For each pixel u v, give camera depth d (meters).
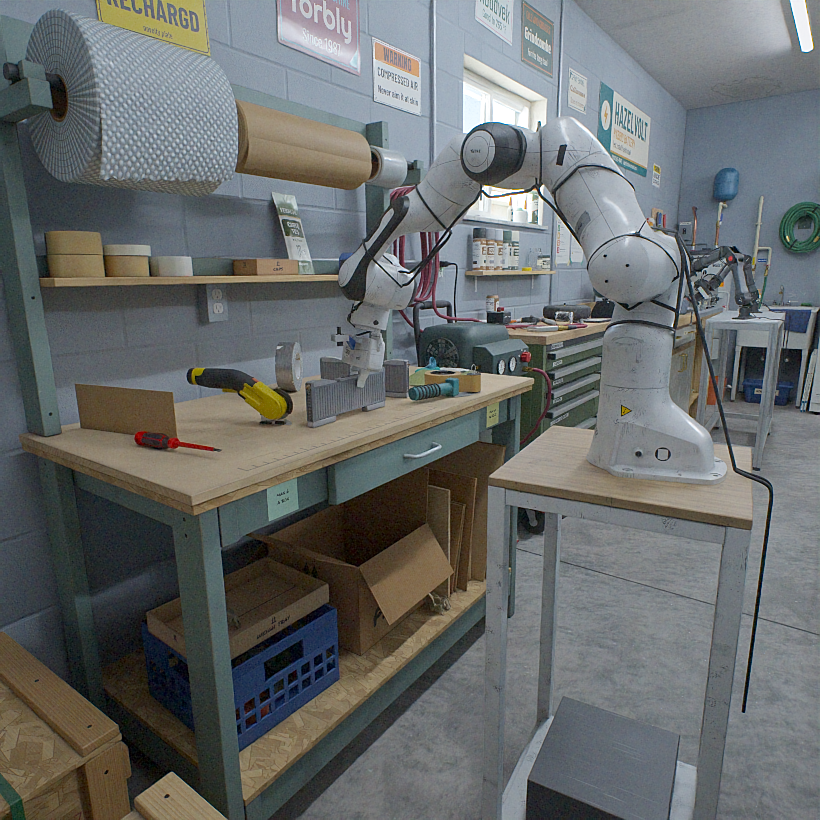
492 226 2.966
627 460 0.972
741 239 5.663
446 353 2.228
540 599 2.202
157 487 0.984
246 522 1.075
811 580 2.309
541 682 1.398
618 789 1.096
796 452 3.933
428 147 2.458
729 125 5.551
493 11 2.726
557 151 0.969
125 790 1.045
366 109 2.131
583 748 1.191
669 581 2.317
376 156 1.811
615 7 3.500
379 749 1.515
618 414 0.973
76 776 0.988
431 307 2.399
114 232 1.462
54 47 1.090
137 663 1.555
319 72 1.933
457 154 1.107
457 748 1.514
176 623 1.377
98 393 1.307
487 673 1.047
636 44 4.073
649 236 0.882
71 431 1.328
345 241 2.127
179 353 1.646
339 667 1.527
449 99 2.537
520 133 0.987
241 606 1.444
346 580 1.545
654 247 0.870
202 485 0.970
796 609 2.113
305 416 1.440
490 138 0.991
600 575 2.370
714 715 0.862
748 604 2.149
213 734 1.088
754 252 5.579
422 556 1.696
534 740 1.344
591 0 3.406
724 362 4.411
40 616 1.430
